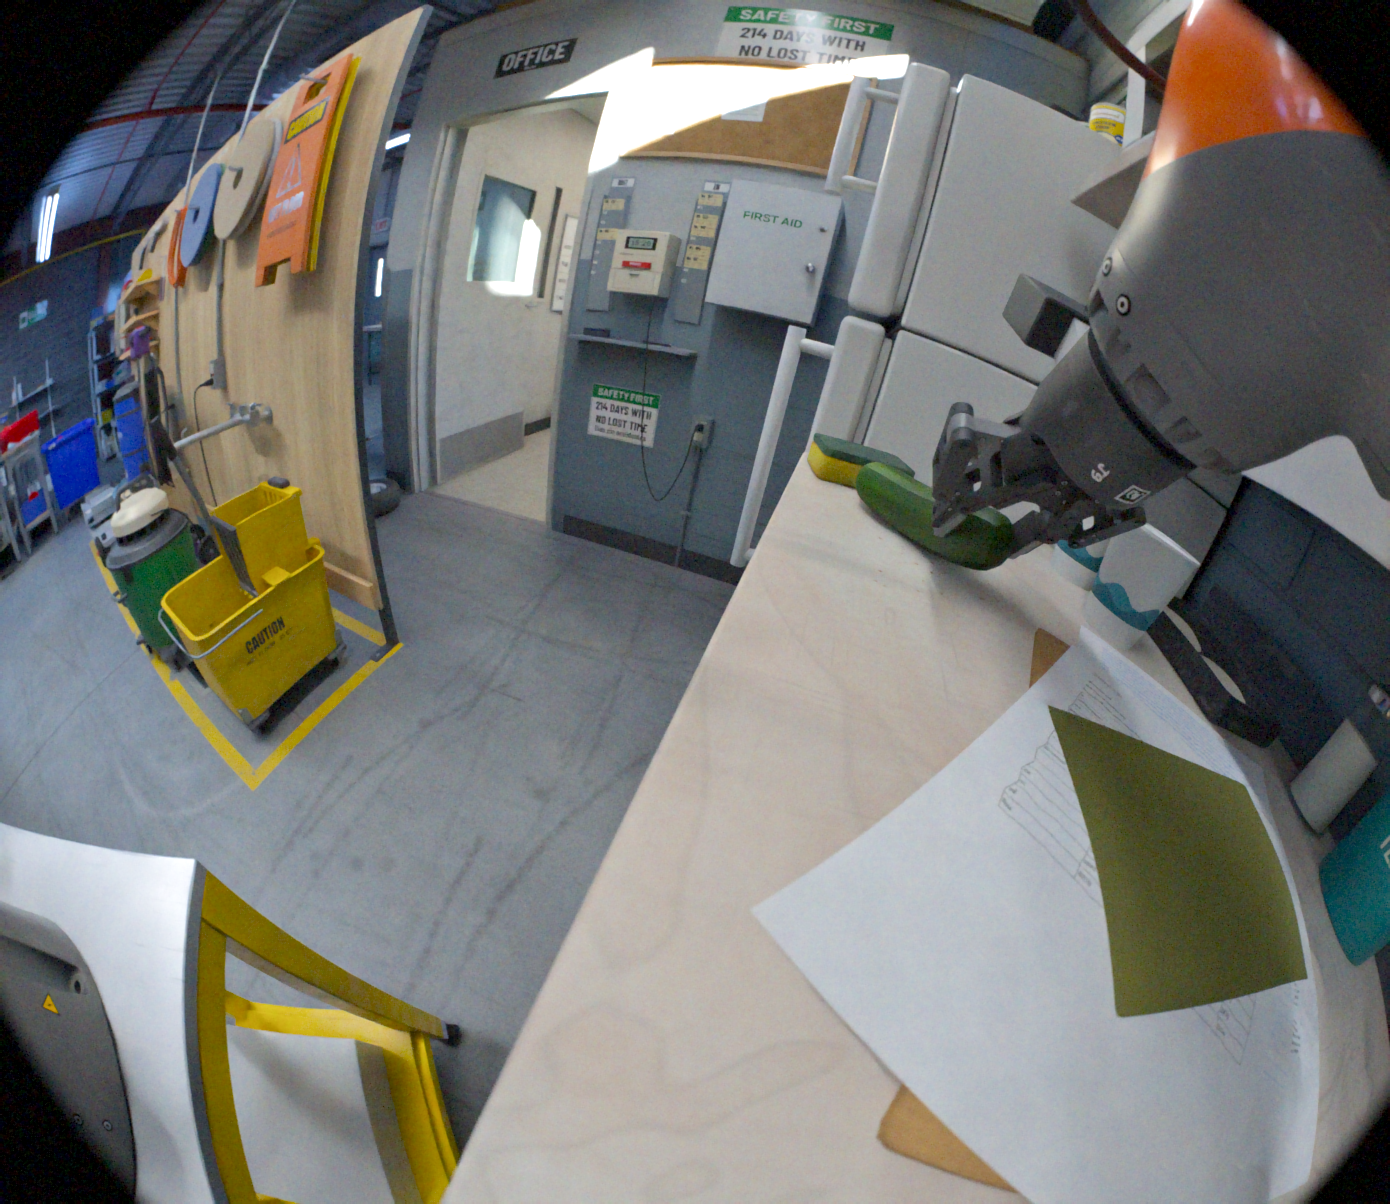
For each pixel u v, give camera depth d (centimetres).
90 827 36.9
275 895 62.0
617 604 176.0
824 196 102.1
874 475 34.7
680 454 178.5
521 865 90.8
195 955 11.3
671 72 87.0
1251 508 34.8
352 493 98.8
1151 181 5.3
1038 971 9.1
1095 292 10.4
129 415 74.8
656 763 13.8
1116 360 10.8
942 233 34.9
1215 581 41.8
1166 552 23.6
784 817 13.1
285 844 72.1
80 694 57.2
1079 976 8.8
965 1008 8.4
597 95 97.5
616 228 129.3
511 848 93.4
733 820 12.7
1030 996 8.5
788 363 51.0
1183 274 6.1
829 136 96.1
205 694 89.8
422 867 82.7
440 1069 50.5
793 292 123.2
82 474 110.3
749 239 115.8
